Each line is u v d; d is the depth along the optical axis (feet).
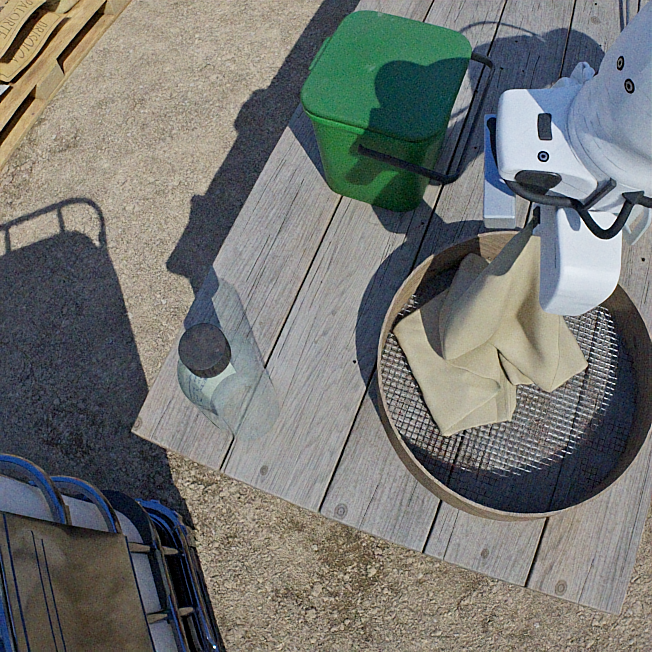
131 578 3.105
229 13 7.430
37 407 5.435
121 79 7.075
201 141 6.541
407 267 2.754
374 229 2.843
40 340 5.712
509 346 2.389
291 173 3.000
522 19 3.397
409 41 2.446
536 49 3.282
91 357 5.604
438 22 3.404
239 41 7.176
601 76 1.009
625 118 0.970
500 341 2.400
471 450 2.413
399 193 2.692
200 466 5.140
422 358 2.496
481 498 2.334
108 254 6.043
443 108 2.281
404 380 2.549
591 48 3.280
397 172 2.533
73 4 7.085
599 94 1.027
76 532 2.636
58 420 5.373
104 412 5.381
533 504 2.264
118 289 5.873
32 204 6.395
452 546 2.268
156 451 5.213
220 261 2.828
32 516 2.498
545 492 2.321
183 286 5.835
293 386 2.569
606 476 2.302
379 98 2.318
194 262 5.932
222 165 6.383
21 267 6.070
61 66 7.209
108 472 5.157
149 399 2.584
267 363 2.663
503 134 1.251
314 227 2.867
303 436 2.483
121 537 3.194
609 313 2.557
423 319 2.591
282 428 2.501
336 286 2.739
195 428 2.522
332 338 2.643
